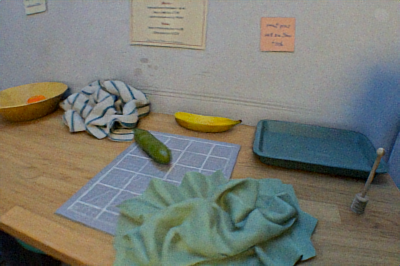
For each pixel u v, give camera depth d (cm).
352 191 38.5
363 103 52.6
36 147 49.7
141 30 61.9
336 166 40.6
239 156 49.1
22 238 29.9
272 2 50.4
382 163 41.0
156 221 26.2
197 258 25.8
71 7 65.2
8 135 54.4
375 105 51.8
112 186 38.8
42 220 31.2
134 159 46.6
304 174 43.4
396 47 45.7
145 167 44.2
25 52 77.3
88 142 52.7
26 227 29.7
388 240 28.5
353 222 32.0
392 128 52.3
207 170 43.9
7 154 46.4
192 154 48.9
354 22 46.7
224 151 50.2
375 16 44.8
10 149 48.4
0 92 68.0
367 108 52.7
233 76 59.8
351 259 26.4
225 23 55.4
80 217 32.1
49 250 28.2
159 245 25.7
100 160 46.3
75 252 27.0
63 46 71.4
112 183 39.5
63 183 39.2
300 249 27.6
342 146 52.6
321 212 34.3
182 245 27.7
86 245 28.2
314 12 48.6
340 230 30.8
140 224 31.5
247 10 52.7
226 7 53.8
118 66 68.2
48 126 59.8
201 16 56.2
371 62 48.6
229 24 55.2
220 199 34.5
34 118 63.4
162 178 41.4
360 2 44.7
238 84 60.3
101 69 70.4
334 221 32.5
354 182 40.8
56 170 42.4
